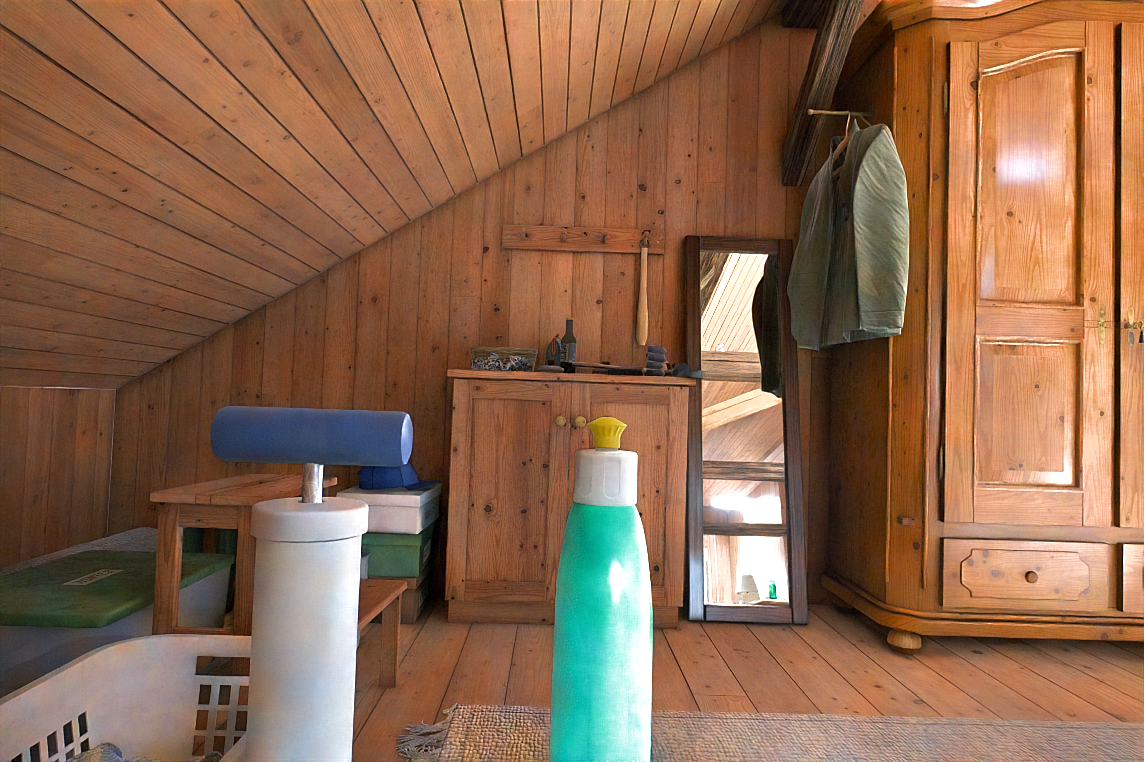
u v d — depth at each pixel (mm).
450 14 1575
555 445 2251
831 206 2447
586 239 2652
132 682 1219
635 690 272
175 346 2540
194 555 1847
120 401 2616
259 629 299
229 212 1860
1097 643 2283
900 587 2139
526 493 2251
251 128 1567
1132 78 2142
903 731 1583
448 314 2650
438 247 2659
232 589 2377
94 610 1360
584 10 1886
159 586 1435
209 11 1195
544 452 2257
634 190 2682
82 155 1354
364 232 2506
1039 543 2082
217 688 1246
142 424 2615
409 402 2635
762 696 1766
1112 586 2106
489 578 2239
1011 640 2283
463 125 2136
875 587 2238
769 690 1806
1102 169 2129
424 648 2027
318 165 1883
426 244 2659
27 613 1329
